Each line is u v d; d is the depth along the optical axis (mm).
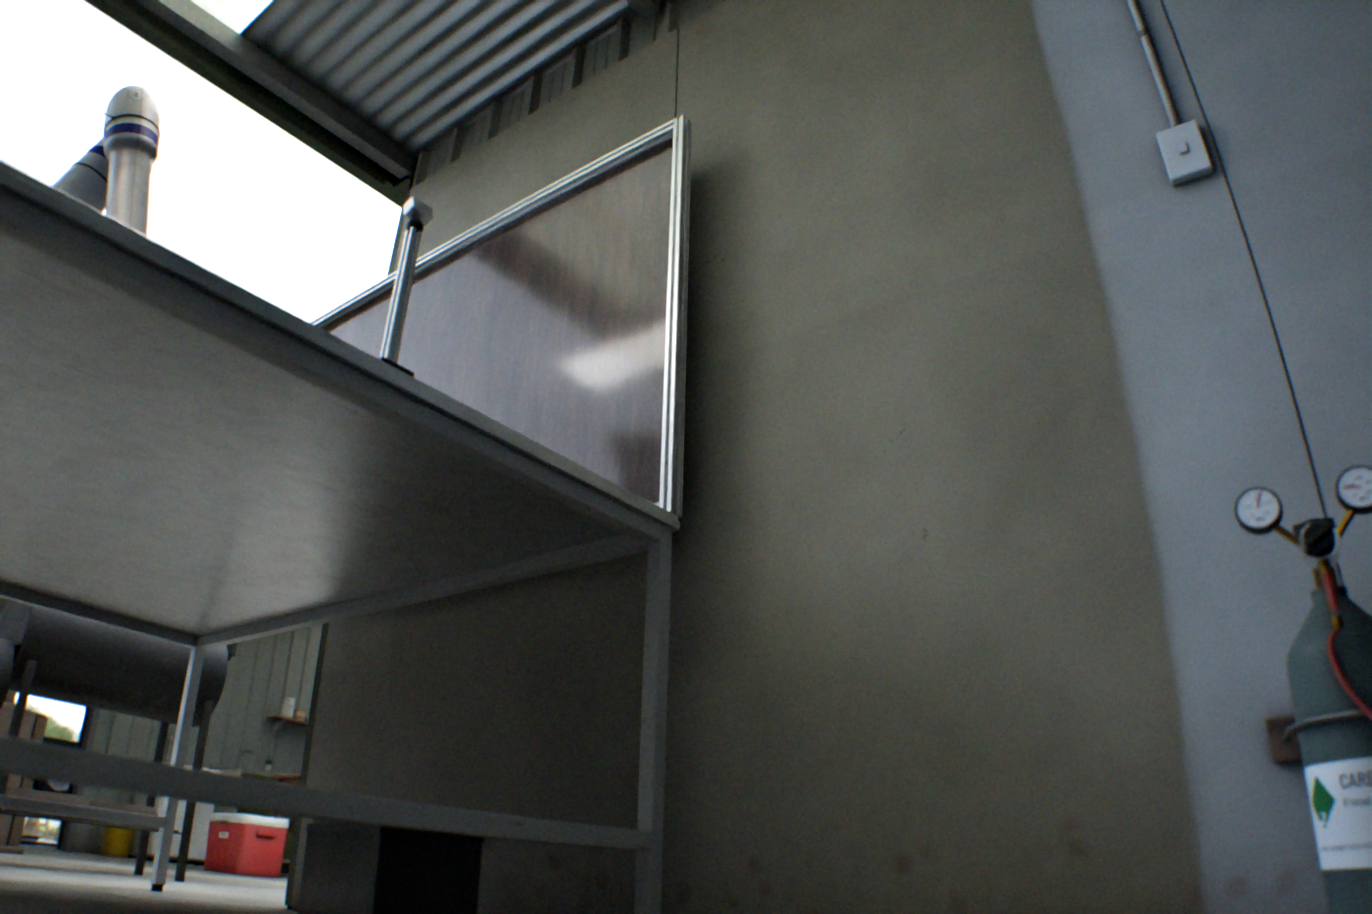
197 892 2716
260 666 9140
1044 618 1420
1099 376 1495
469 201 2967
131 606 2514
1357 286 1276
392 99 3114
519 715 2038
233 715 8772
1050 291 1603
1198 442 1359
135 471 1622
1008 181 1734
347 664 2502
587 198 2385
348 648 2524
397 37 2865
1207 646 1256
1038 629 1420
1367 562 1158
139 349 1228
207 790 969
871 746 1524
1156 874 1193
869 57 2082
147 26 2613
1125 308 1504
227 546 1991
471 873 1376
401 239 3169
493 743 2058
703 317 2115
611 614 1976
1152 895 1186
